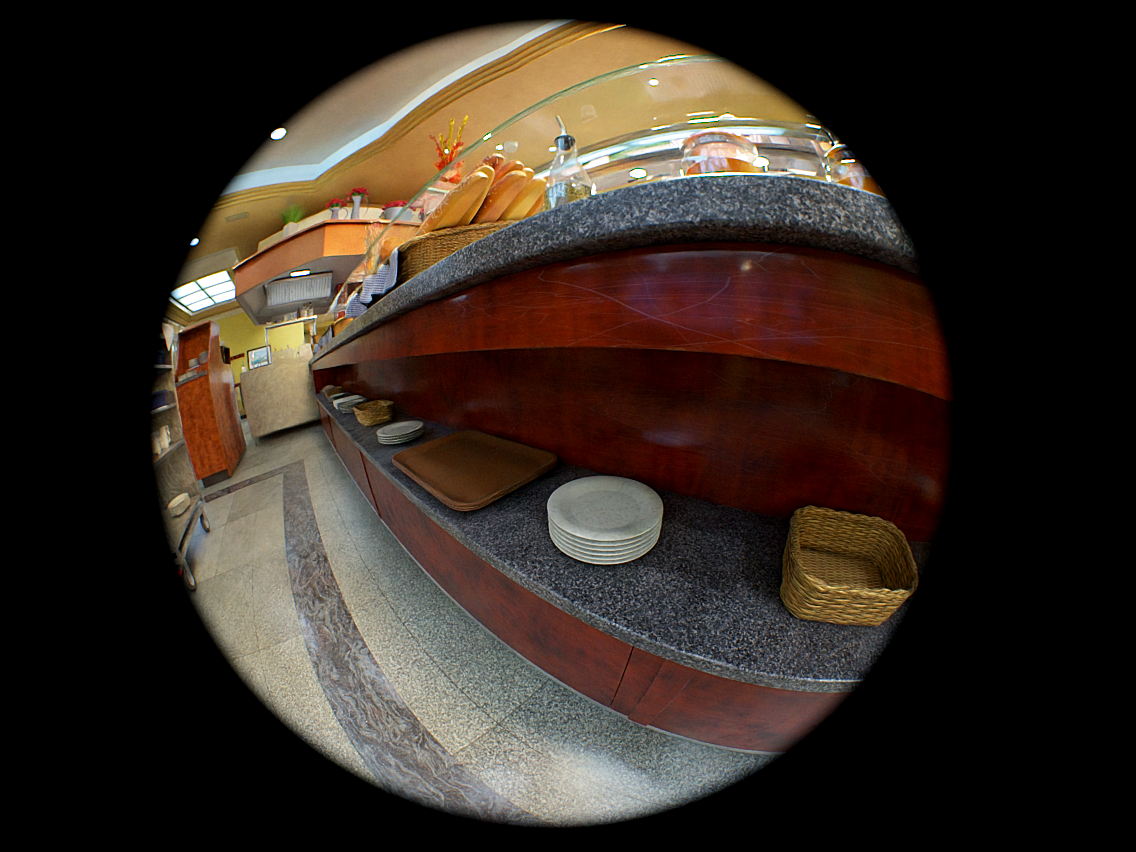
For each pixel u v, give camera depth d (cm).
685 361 45.5
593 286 21.4
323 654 44.2
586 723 38.3
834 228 7.1
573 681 44.4
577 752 30.5
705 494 48.7
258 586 56.7
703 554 35.6
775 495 39.3
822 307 11.1
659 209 13.6
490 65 75.4
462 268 26.6
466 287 31.1
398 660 51.7
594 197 15.9
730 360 40.3
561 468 67.4
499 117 140.7
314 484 147.3
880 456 23.9
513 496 56.0
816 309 11.4
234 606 40.0
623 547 34.2
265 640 36.6
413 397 119.2
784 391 35.3
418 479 57.3
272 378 231.2
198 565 42.6
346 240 196.0
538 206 58.1
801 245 10.7
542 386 68.2
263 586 58.2
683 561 35.0
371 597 72.6
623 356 53.0
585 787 20.6
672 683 26.1
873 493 25.2
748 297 14.4
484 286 29.4
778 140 25.8
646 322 19.6
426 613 70.6
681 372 46.6
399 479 63.2
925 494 15.1
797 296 12.1
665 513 46.9
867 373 9.8
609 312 21.3
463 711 40.4
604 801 16.0
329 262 285.5
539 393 69.4
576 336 23.8
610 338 21.9
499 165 41.6
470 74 82.1
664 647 22.7
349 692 35.8
